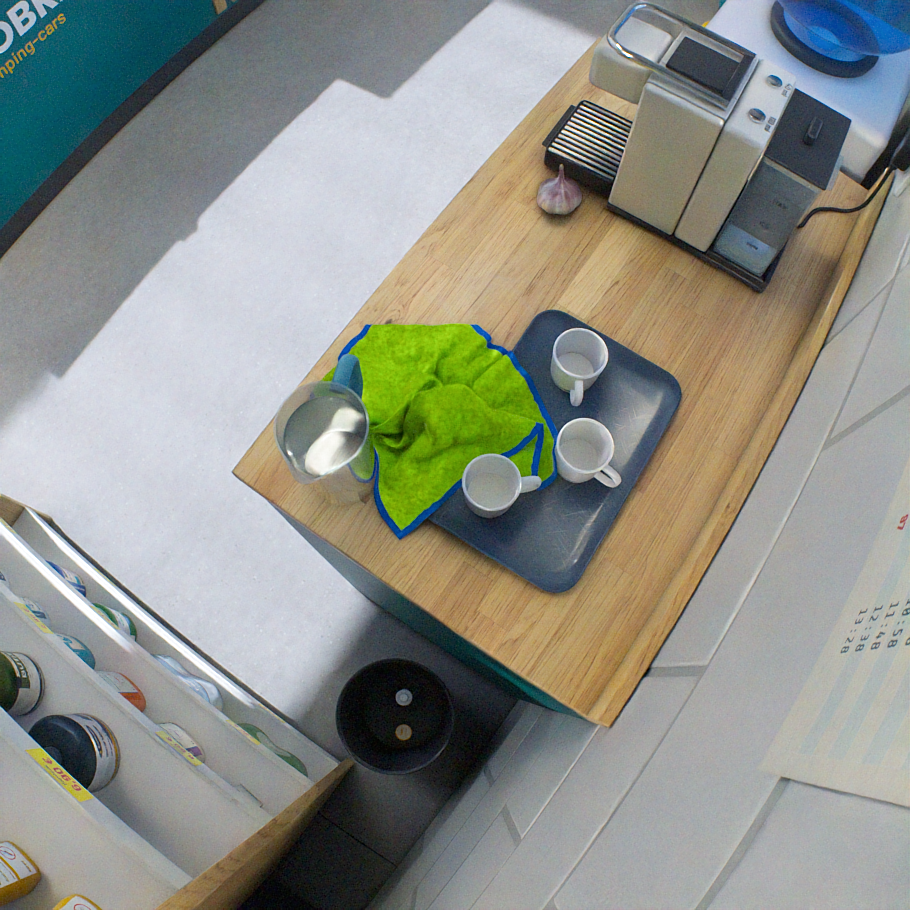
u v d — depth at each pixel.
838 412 0.610
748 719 0.403
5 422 1.815
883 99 0.899
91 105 1.911
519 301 0.887
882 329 0.599
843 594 0.384
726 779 0.376
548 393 0.849
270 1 2.251
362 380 0.769
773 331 0.875
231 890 0.739
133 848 0.533
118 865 0.526
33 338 1.885
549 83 2.111
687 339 0.872
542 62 2.138
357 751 1.344
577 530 0.804
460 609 0.785
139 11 1.823
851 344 0.682
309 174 2.015
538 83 2.110
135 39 1.885
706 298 0.888
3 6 1.442
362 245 1.942
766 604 0.502
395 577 0.795
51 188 1.986
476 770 1.452
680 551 0.799
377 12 2.217
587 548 0.793
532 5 2.223
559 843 0.583
